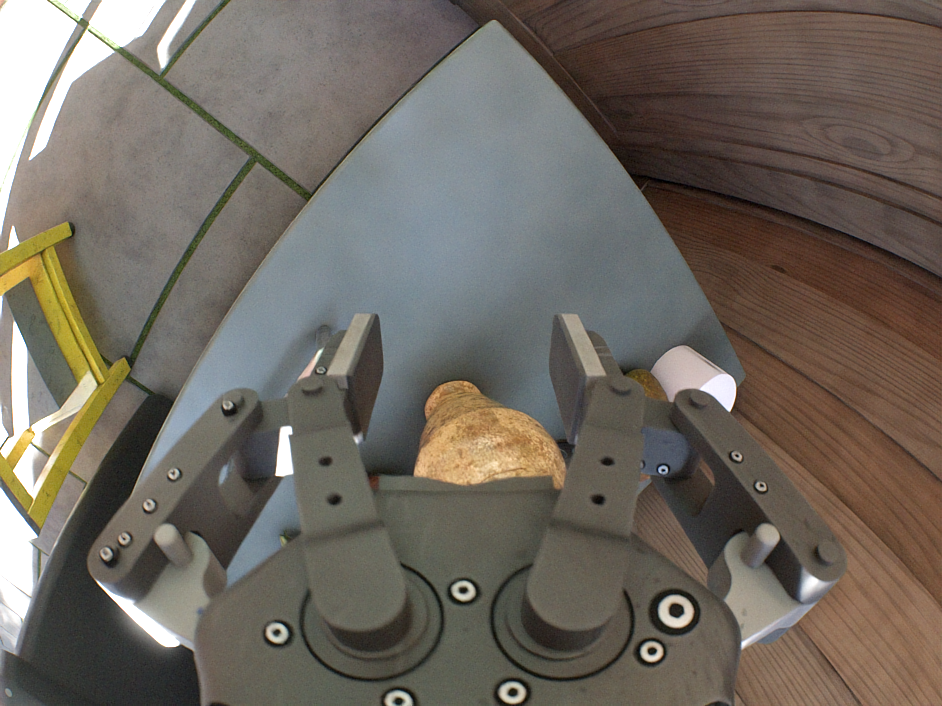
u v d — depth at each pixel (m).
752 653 0.290
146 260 0.731
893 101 0.199
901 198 0.278
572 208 0.291
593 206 0.295
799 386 0.413
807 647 0.250
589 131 0.269
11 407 0.502
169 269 0.759
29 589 0.917
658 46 0.444
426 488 0.075
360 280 0.271
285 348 0.274
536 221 0.288
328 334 0.267
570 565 0.051
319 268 0.259
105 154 0.597
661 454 0.096
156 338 0.807
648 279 0.336
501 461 0.220
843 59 0.220
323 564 0.050
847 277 0.414
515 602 0.054
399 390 0.314
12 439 0.722
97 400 0.627
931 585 0.174
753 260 0.552
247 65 0.635
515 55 0.233
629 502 0.063
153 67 0.557
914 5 0.088
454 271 0.287
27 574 0.891
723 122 0.488
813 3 0.196
